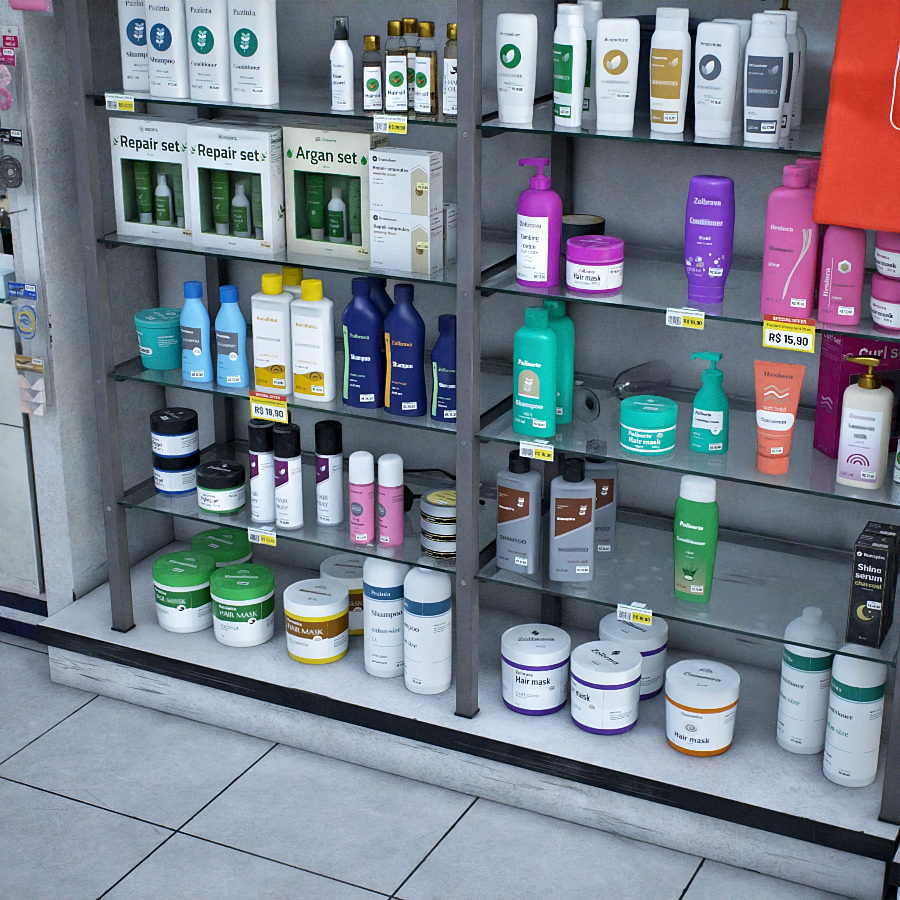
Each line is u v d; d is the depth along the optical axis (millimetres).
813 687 2641
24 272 3026
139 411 3336
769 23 2238
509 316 2979
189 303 2832
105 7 3042
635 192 2794
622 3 2700
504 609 3188
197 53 2657
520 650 2773
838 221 2196
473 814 2752
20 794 2810
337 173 2661
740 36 2330
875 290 2297
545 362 2561
